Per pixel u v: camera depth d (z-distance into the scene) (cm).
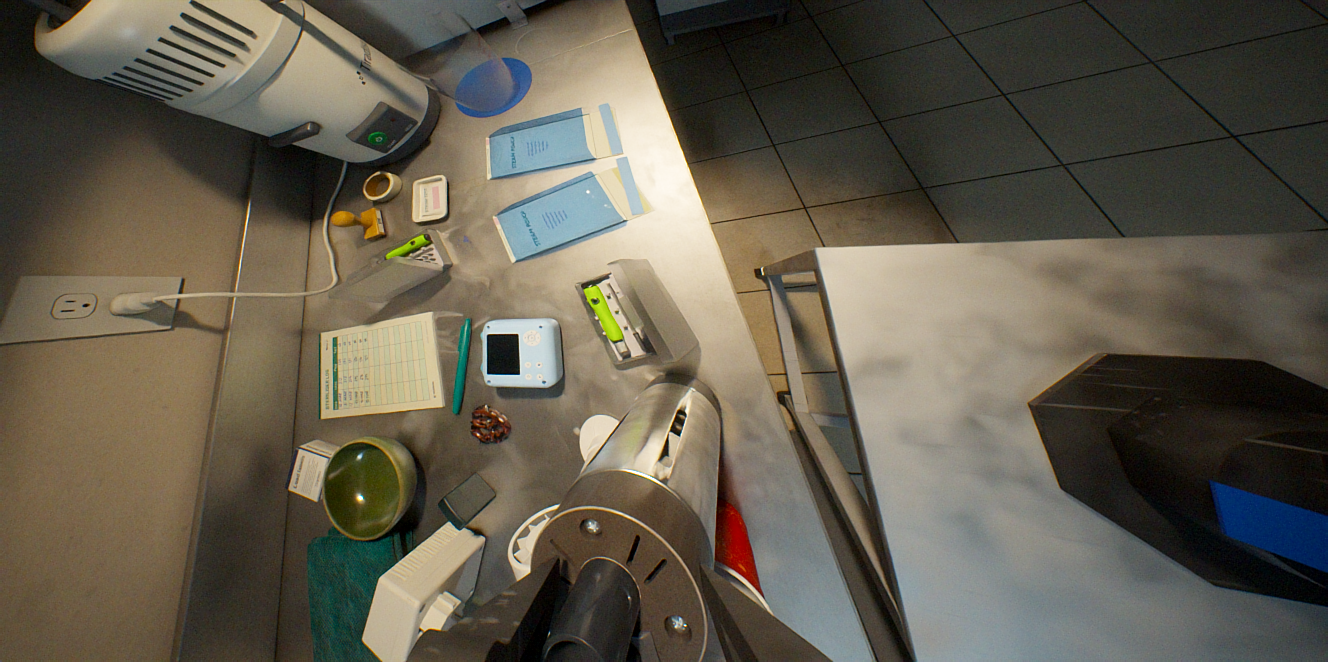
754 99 134.9
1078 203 95.5
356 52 49.5
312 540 43.8
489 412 43.6
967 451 34.8
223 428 47.3
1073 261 36.1
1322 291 30.4
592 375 41.4
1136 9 103.3
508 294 48.3
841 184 116.4
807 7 138.4
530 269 48.2
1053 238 95.2
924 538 34.1
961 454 34.8
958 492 34.2
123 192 47.5
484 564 39.5
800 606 30.1
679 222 43.1
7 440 34.7
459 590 36.6
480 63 63.8
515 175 53.8
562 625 12.3
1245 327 31.2
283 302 58.5
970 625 31.6
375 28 61.9
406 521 44.0
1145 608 28.8
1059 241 36.9
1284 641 26.4
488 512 40.9
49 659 33.0
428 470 44.9
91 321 41.3
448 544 38.5
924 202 107.3
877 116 118.6
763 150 128.2
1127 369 32.2
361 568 40.1
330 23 47.8
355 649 37.7
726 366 37.0
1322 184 82.3
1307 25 90.5
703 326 38.9
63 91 45.7
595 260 45.4
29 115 42.6
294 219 64.5
